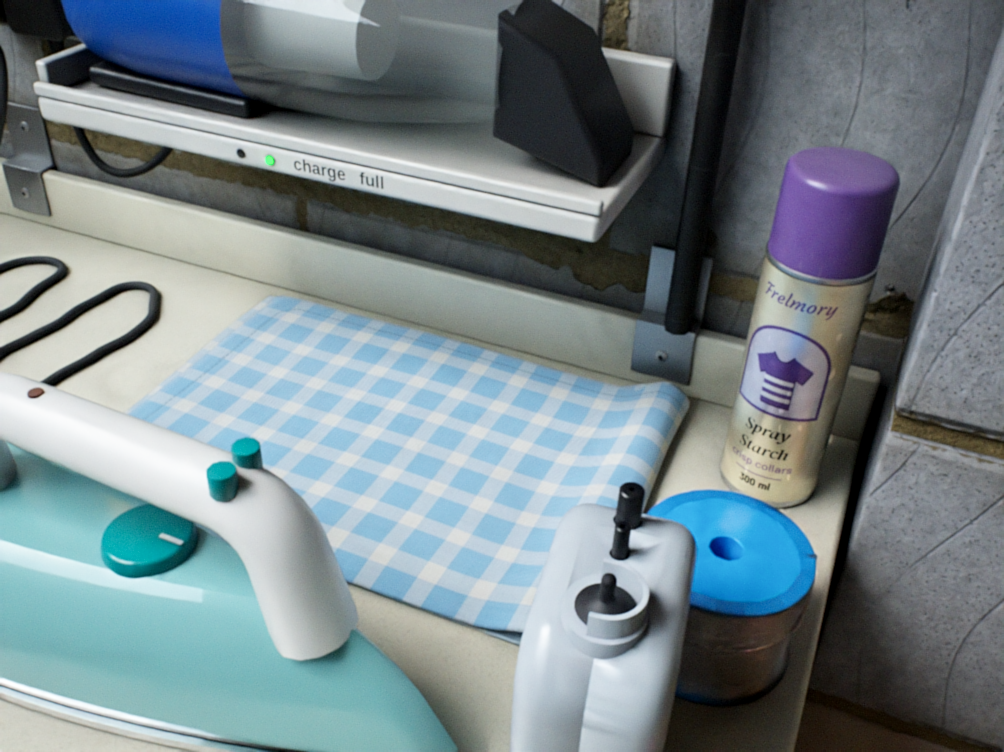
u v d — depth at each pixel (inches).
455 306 28.20
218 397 25.60
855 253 19.36
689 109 23.13
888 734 25.44
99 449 15.84
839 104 21.73
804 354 20.70
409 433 24.70
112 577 16.97
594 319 26.53
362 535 21.75
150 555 16.95
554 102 20.24
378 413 25.32
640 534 15.00
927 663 23.58
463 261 28.04
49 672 17.53
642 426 24.32
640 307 26.50
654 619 13.67
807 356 20.71
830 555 22.04
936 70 20.60
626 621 13.07
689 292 24.64
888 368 24.56
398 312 29.18
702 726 18.34
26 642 17.33
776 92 22.13
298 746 17.19
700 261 24.28
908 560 22.24
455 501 22.73
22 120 31.97
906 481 21.19
